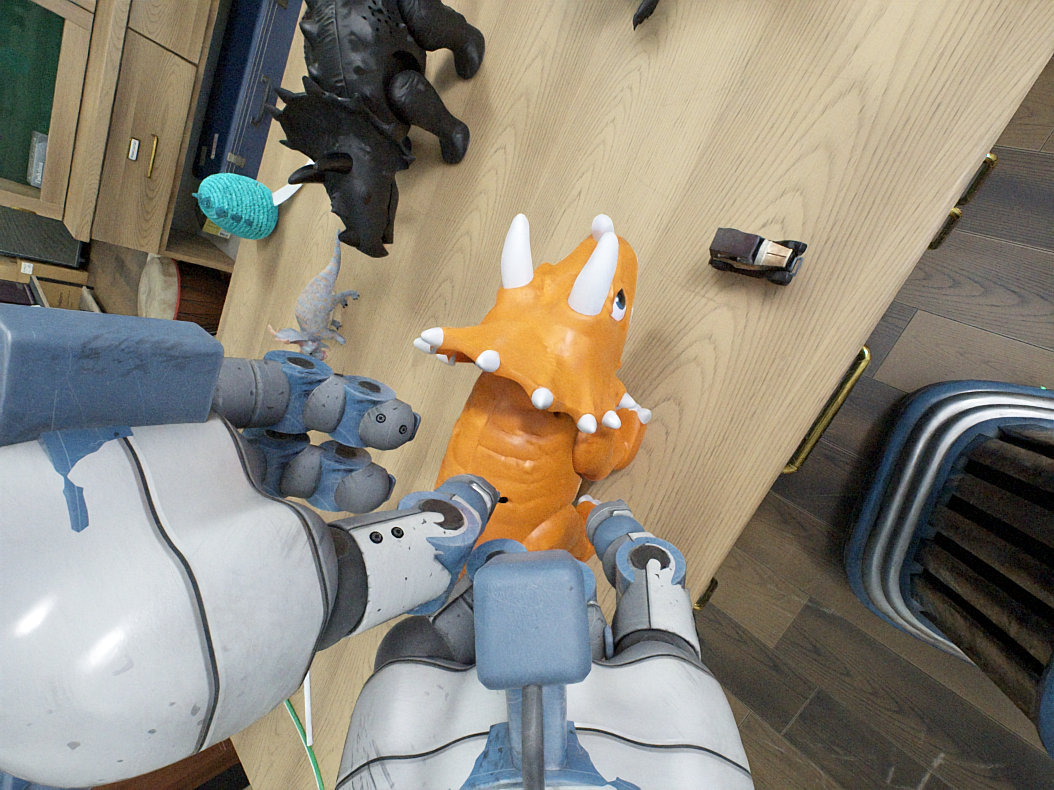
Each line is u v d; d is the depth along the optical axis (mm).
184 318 1686
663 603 148
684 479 318
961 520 605
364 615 105
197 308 1702
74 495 72
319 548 91
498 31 431
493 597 67
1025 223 808
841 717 936
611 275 225
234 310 734
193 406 93
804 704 973
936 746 852
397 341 500
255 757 647
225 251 1807
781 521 1009
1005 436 648
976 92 239
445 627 133
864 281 264
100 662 64
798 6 288
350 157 378
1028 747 785
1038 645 412
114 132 1255
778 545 1011
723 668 1067
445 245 462
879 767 898
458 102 458
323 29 358
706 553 308
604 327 240
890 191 258
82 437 77
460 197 452
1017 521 498
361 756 109
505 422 247
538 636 65
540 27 403
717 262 293
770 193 293
